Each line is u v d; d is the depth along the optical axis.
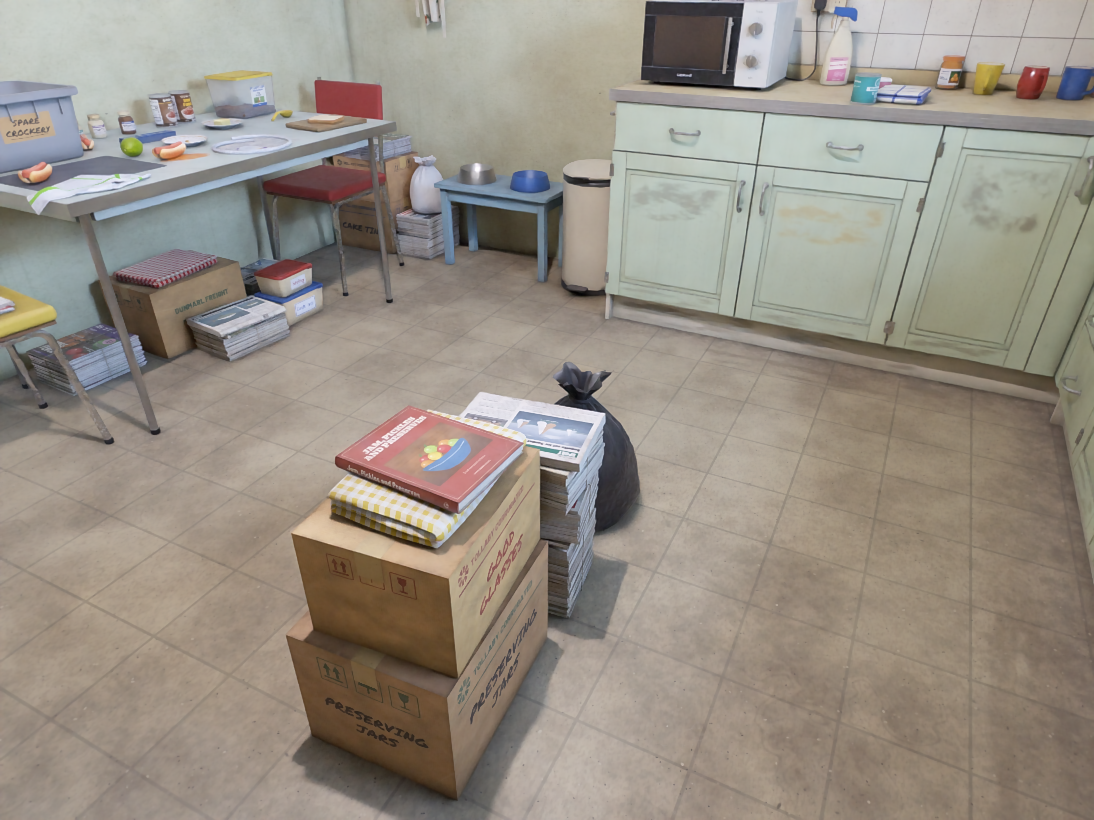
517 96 3.403
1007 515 1.965
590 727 1.409
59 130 2.196
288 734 1.395
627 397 2.502
